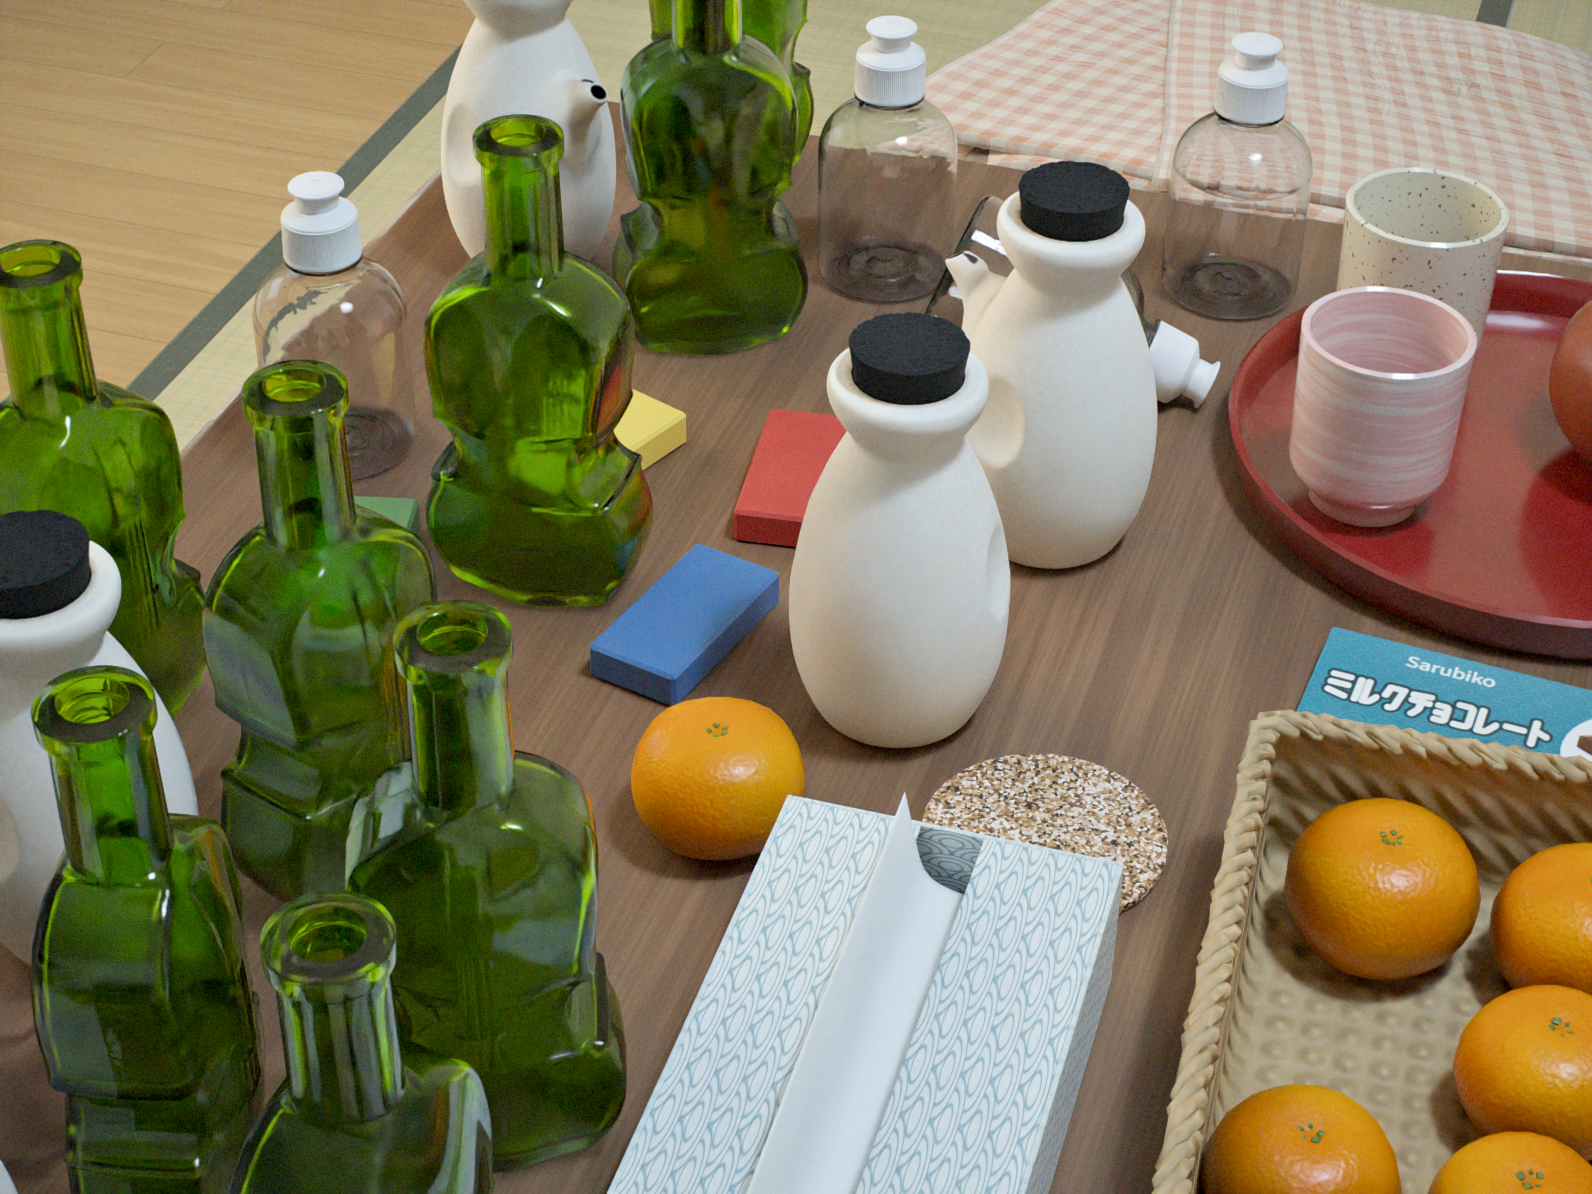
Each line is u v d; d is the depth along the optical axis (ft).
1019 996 2.841
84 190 7.330
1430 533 3.768
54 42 8.038
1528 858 3.154
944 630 3.277
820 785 3.374
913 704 3.336
